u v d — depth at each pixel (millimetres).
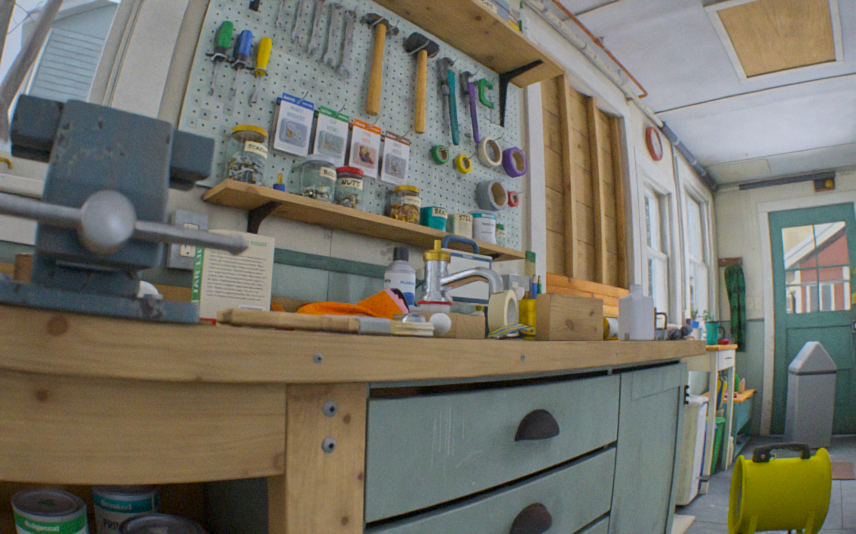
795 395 2903
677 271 2993
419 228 1186
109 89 819
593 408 792
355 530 439
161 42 869
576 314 777
